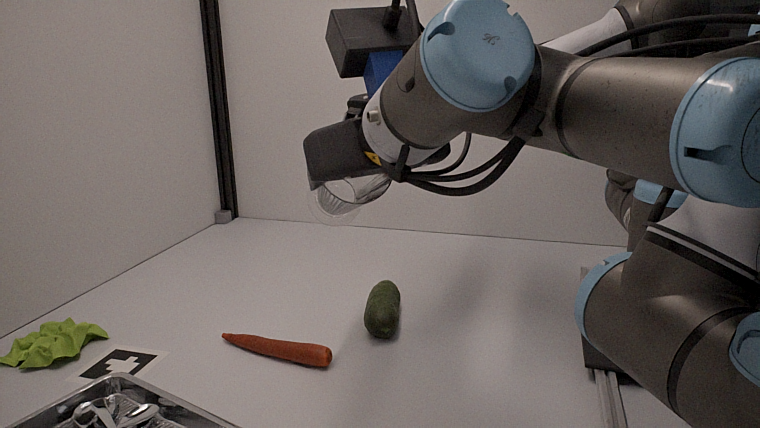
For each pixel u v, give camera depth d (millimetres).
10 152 769
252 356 716
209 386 653
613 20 607
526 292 889
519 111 319
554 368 677
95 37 901
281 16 1151
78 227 894
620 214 719
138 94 1007
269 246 1121
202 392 641
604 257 1030
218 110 1224
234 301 876
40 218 823
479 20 290
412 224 1200
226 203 1297
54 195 845
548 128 328
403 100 334
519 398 620
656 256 392
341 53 417
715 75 223
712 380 321
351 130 438
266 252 1088
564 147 327
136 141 1010
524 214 1122
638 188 642
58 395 640
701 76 227
